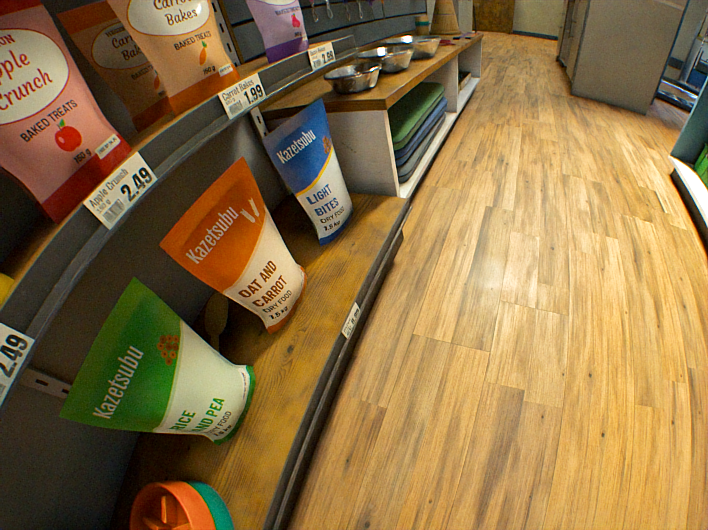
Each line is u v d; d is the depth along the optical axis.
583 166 1.041
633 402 0.532
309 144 0.450
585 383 0.568
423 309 0.693
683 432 0.474
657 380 0.551
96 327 0.285
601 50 1.271
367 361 0.626
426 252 0.793
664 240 0.798
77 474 0.217
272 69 0.245
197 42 0.160
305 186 0.477
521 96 1.551
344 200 0.579
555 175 0.996
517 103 1.464
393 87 0.525
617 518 0.403
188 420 0.289
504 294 0.706
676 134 1.385
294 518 0.438
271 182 0.666
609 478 0.452
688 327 0.617
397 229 0.659
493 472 0.486
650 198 0.929
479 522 0.435
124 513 0.274
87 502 0.221
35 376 0.167
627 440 0.488
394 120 0.708
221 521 0.287
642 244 0.788
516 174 0.997
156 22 0.114
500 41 3.327
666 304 0.662
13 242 0.130
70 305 0.232
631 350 0.600
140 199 0.156
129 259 0.337
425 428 0.542
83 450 0.239
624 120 1.412
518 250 0.783
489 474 0.485
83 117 0.096
